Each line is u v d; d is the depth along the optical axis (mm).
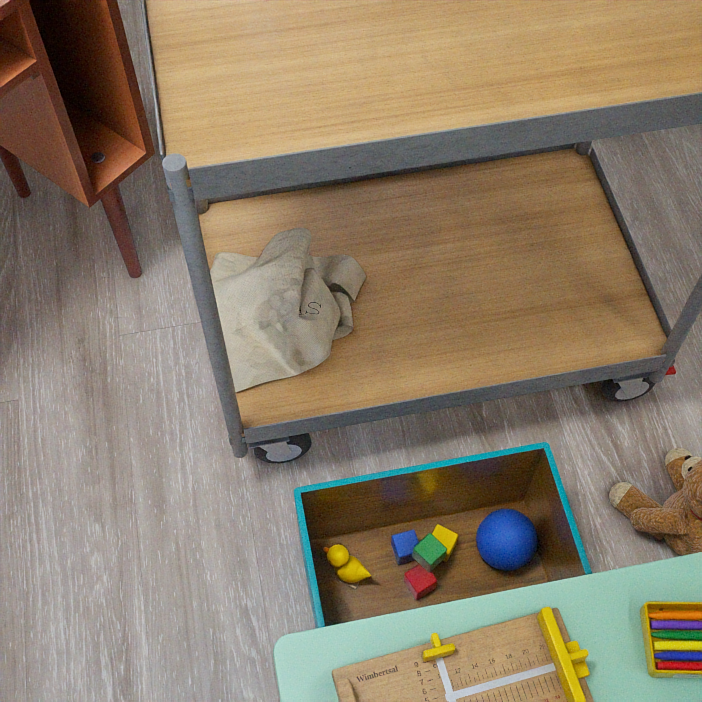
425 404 1574
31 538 1664
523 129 1059
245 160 1016
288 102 1086
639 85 1101
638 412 1790
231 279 1617
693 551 1589
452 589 1609
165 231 1999
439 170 1823
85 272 1947
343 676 1089
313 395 1579
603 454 1747
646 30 1146
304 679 1099
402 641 1121
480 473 1549
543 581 1616
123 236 1819
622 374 1624
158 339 1867
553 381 1595
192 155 1046
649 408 1794
